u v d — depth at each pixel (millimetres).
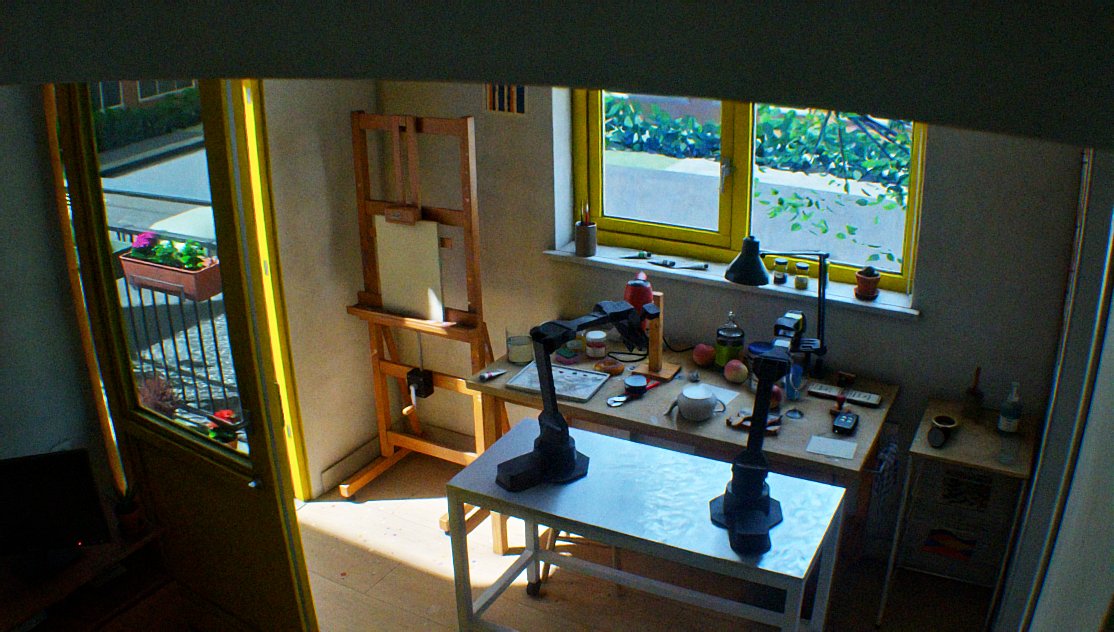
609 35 669
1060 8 506
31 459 2477
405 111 3970
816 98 611
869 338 3300
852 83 595
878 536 3543
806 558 2437
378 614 3378
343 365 4140
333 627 3304
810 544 2495
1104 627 729
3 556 2637
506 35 711
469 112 3814
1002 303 3003
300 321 3851
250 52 848
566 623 3323
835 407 3106
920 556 3463
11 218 2584
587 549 3743
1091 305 2240
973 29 540
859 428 3007
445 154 3945
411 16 747
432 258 3687
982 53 543
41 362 2773
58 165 2723
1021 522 3101
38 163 2634
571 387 3332
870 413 3098
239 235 2308
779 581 2399
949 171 2951
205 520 2956
